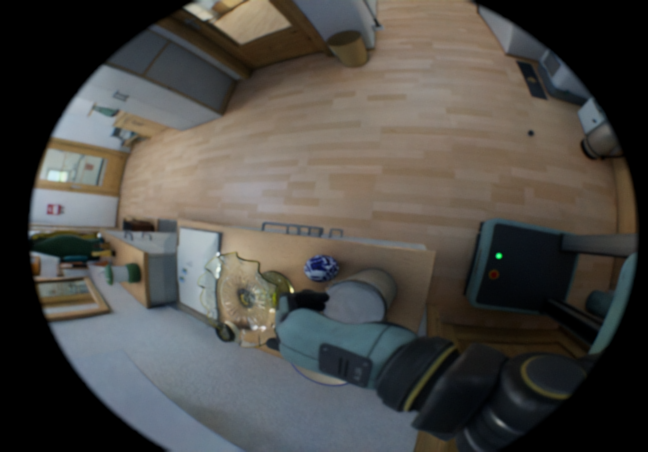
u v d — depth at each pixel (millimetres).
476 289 864
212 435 157
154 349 423
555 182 894
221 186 1795
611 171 665
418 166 1220
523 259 784
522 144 970
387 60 1277
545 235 742
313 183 1463
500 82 976
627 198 534
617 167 590
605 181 705
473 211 1103
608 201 703
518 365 74
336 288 334
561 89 671
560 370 53
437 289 1164
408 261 433
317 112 1474
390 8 1234
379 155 1306
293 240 529
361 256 469
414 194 1228
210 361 457
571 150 819
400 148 1259
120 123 1802
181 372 372
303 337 148
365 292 319
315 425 293
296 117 1539
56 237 711
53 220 1707
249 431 245
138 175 2644
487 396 69
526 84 891
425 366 98
